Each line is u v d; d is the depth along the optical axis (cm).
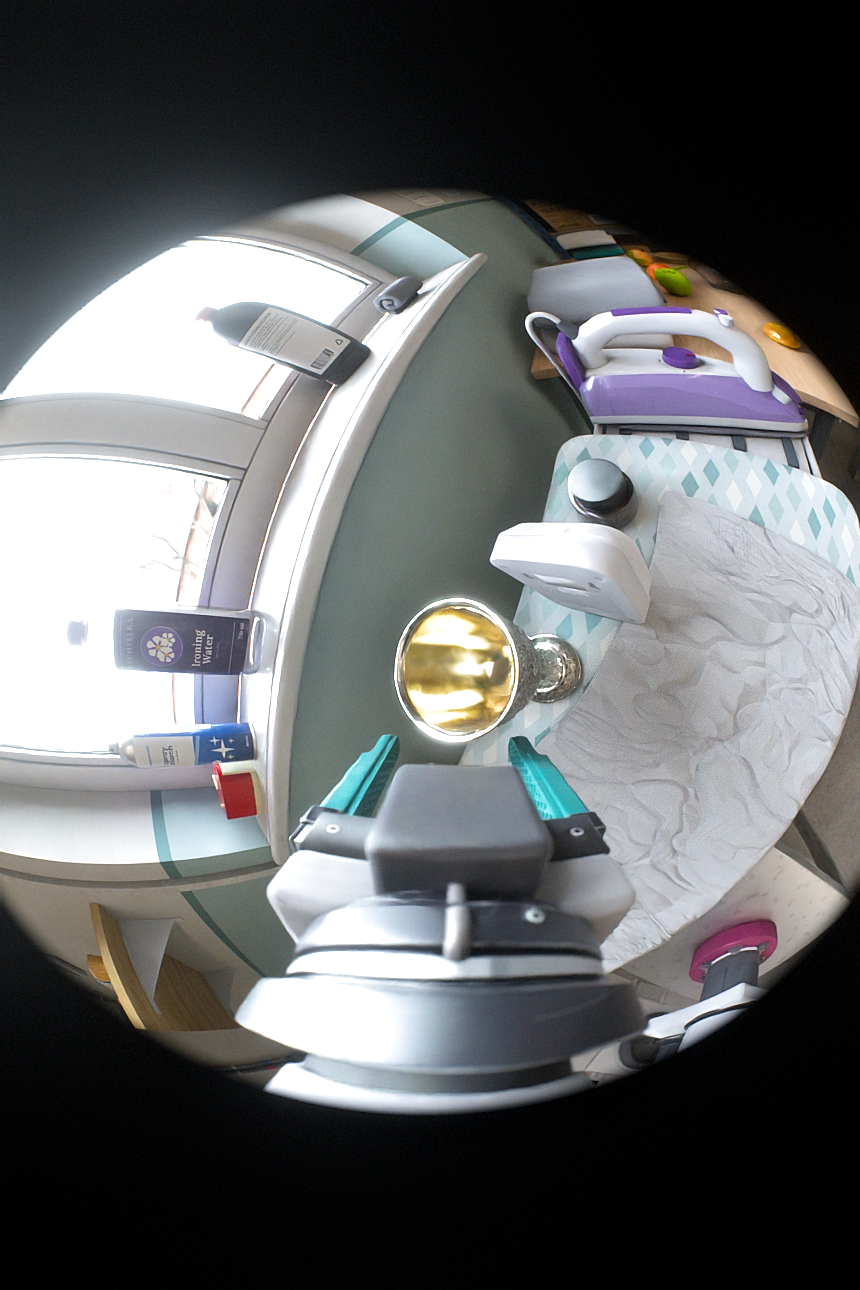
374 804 11.9
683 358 7.4
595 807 21.2
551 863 5.0
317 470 24.3
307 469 26.7
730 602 14.4
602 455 21.4
